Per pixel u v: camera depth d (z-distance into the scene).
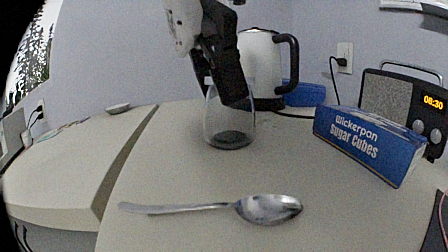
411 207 0.084
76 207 0.071
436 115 0.130
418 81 0.156
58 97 0.284
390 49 0.257
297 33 0.595
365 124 0.148
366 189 0.119
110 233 0.066
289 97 0.464
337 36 0.416
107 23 0.292
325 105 0.215
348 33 0.370
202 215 0.097
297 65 0.321
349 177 0.139
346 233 0.080
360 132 0.156
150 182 0.123
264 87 0.370
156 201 0.103
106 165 0.137
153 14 0.373
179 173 0.140
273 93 0.384
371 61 0.334
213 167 0.153
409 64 0.178
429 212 0.069
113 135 0.225
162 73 0.500
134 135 0.245
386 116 0.251
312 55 0.558
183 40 0.113
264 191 0.123
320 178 0.139
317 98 0.495
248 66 0.355
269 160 0.169
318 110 0.227
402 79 0.192
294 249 0.075
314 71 0.574
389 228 0.074
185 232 0.083
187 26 0.095
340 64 0.418
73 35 0.213
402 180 0.104
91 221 0.082
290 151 0.190
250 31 0.324
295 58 0.314
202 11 0.093
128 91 0.465
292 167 0.157
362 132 0.153
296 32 0.599
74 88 0.326
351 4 0.300
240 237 0.083
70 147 0.168
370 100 0.285
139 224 0.081
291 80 0.340
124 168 0.137
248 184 0.131
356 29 0.335
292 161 0.168
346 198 0.111
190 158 0.166
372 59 0.328
